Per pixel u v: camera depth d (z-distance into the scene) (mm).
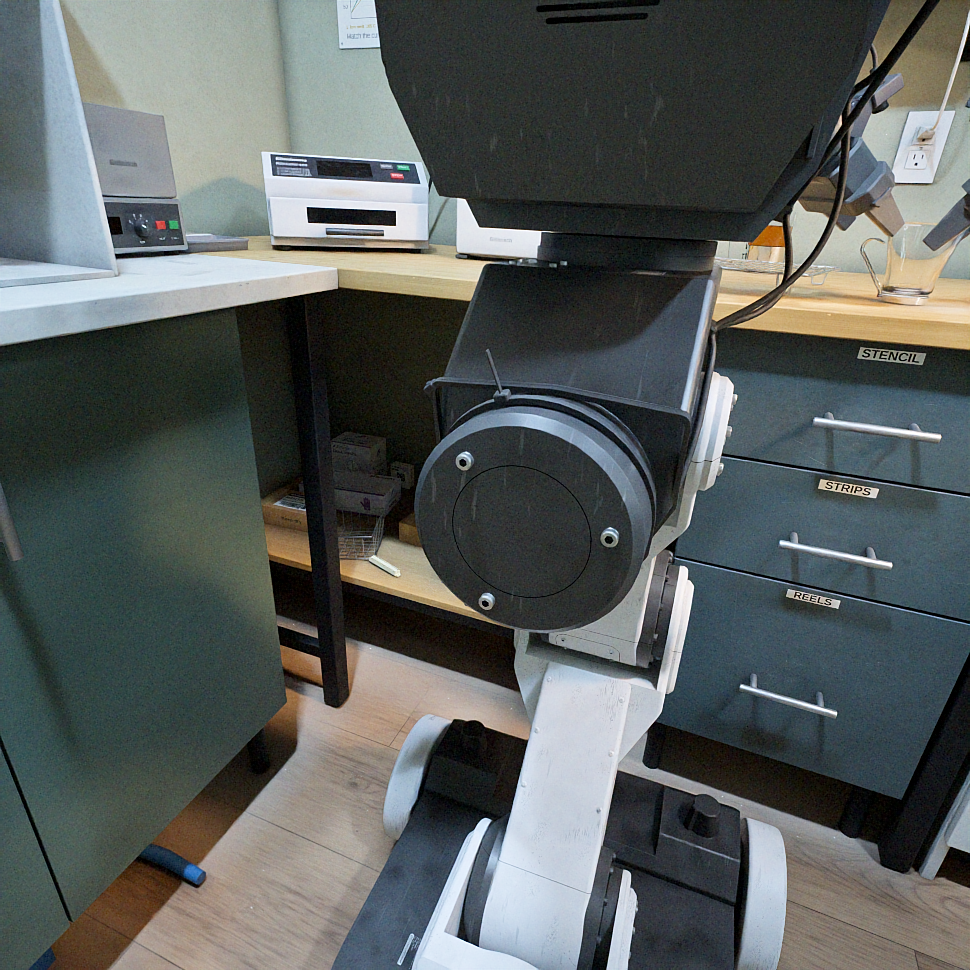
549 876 658
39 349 605
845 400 801
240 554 927
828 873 1043
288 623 1580
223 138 1424
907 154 1163
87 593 704
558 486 268
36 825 705
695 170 264
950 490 797
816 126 290
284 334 1737
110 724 769
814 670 961
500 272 345
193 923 933
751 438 863
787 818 1132
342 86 1513
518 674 762
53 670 684
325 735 1259
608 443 268
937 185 1168
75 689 714
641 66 250
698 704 1065
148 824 863
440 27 267
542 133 277
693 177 266
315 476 1090
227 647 941
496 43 263
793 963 918
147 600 784
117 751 788
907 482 811
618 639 685
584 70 257
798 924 967
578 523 271
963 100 1112
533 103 271
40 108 701
